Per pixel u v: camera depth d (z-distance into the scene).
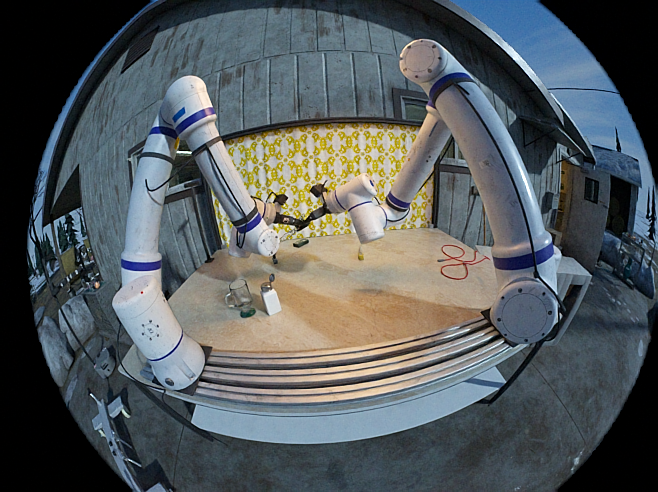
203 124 0.351
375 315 0.689
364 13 0.826
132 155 1.003
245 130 1.113
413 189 0.659
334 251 1.255
